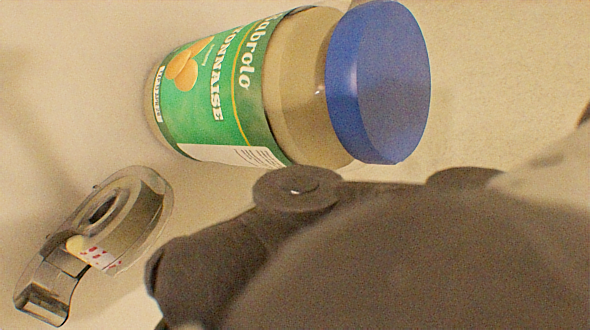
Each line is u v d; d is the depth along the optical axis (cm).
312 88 18.1
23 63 21.2
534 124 33.1
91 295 24.6
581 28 35.8
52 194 22.6
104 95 24.6
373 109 15.4
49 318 18.8
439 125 39.1
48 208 22.5
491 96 37.4
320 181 7.6
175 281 5.6
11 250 21.3
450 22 47.2
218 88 19.2
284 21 18.0
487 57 40.5
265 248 6.3
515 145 33.0
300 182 7.6
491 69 39.3
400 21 16.8
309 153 18.2
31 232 21.9
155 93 24.2
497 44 40.7
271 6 35.4
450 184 7.0
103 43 24.4
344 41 14.8
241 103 18.0
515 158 32.3
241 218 6.6
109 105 24.9
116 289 25.8
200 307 5.5
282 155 18.3
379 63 15.6
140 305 27.2
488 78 38.8
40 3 21.7
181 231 29.4
